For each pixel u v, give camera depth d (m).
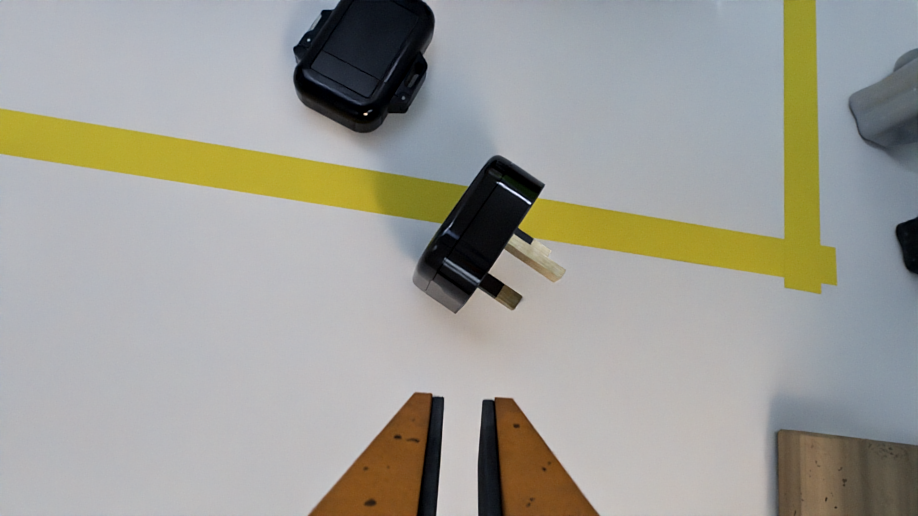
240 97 0.248
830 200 0.283
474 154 0.259
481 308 0.244
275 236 0.237
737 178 0.278
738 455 0.247
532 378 0.241
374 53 0.241
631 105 0.278
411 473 0.074
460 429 0.231
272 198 0.240
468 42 0.272
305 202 0.242
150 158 0.236
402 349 0.235
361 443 0.224
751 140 0.284
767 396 0.255
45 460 0.206
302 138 0.248
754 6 0.303
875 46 0.310
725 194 0.275
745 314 0.262
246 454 0.217
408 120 0.258
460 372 0.236
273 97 0.250
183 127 0.241
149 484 0.210
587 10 0.286
